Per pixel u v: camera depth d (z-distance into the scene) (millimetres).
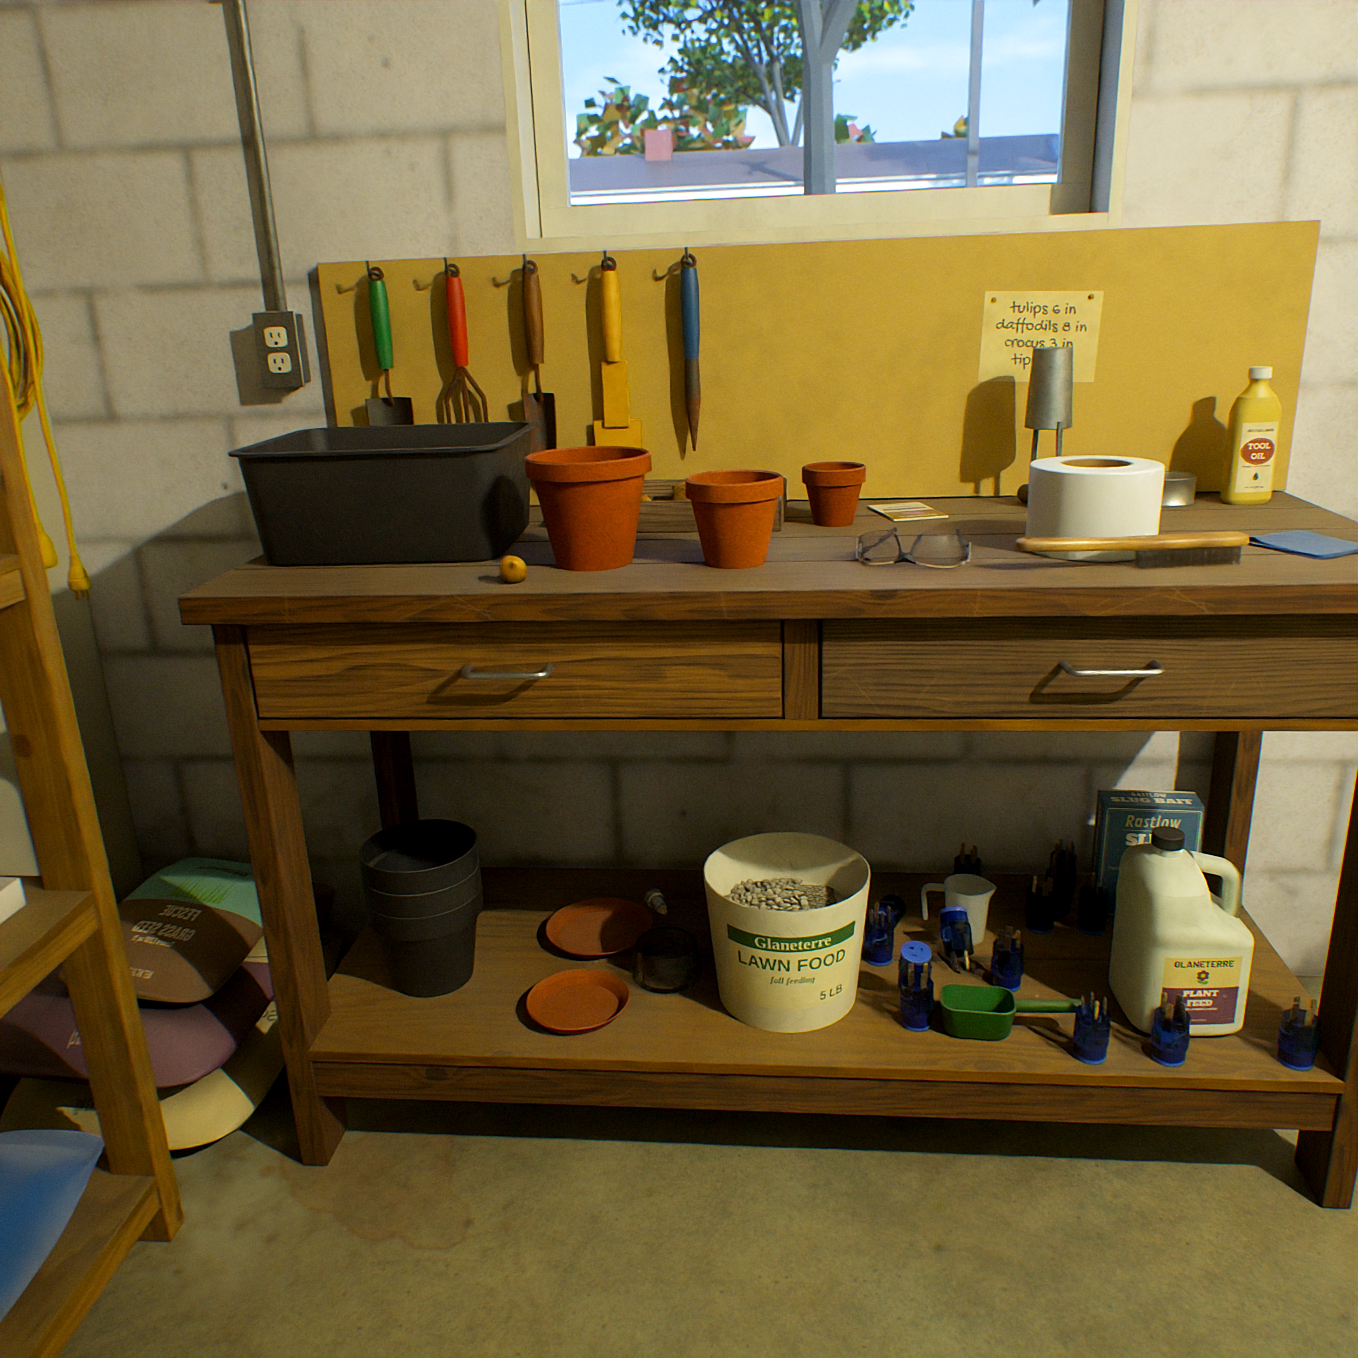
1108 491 1323
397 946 1658
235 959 1716
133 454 1911
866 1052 1536
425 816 2074
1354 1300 1371
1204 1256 1441
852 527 1600
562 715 1391
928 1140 1654
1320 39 1562
